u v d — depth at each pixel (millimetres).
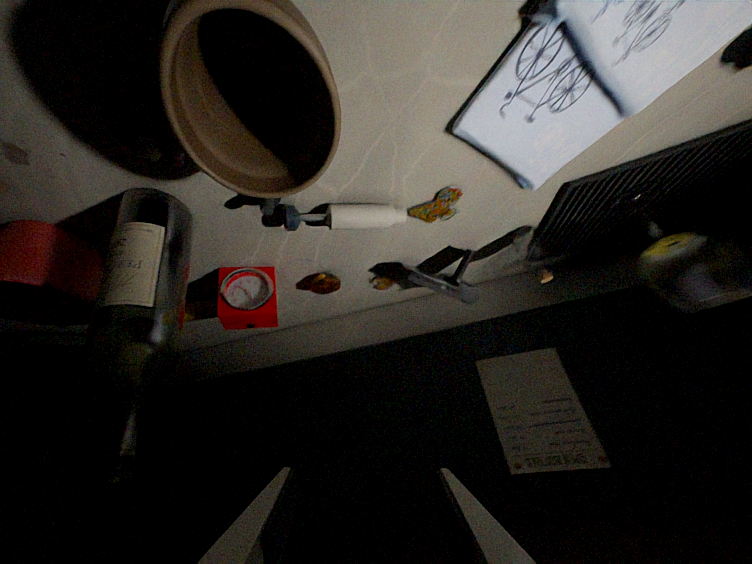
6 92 240
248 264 461
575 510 455
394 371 605
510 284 610
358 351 641
